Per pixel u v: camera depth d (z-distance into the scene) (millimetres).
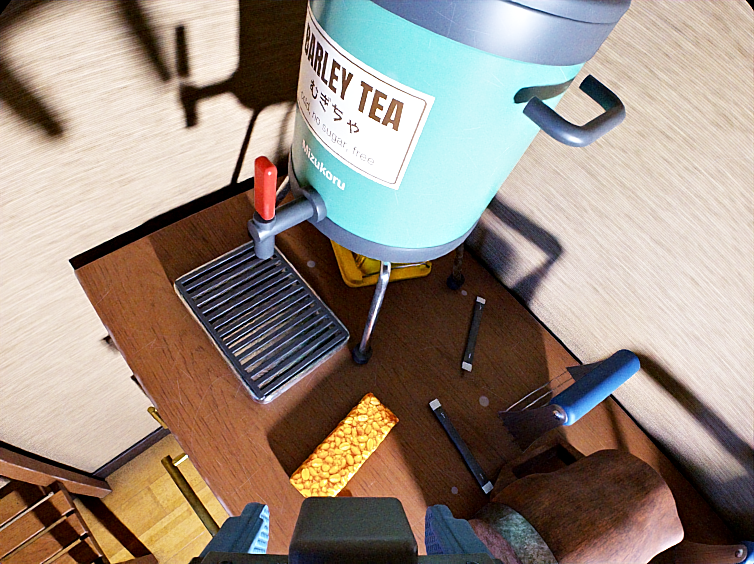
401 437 426
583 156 406
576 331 527
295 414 410
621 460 364
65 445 736
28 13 229
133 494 1002
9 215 339
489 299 549
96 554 649
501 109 232
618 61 335
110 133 360
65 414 658
